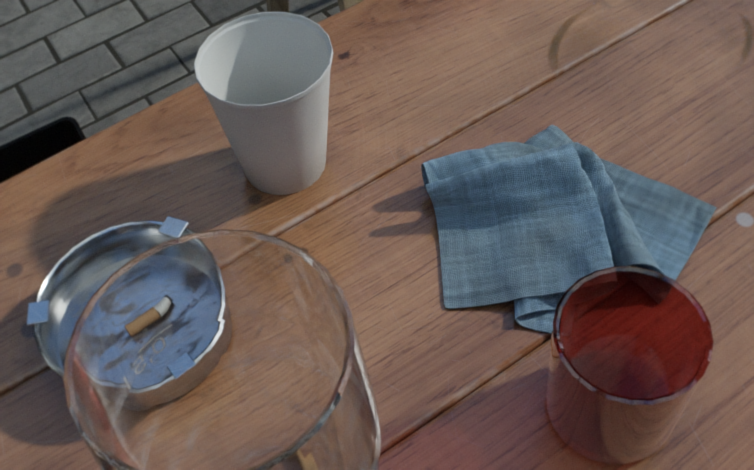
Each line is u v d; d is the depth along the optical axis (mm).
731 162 578
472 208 549
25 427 485
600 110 611
